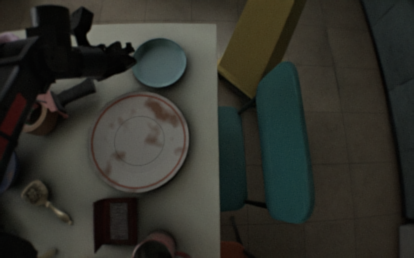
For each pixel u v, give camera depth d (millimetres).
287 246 1194
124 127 556
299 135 470
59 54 300
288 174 509
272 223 1223
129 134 552
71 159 539
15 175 477
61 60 305
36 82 267
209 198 529
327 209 1248
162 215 516
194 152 554
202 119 575
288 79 512
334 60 1484
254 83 1177
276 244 1196
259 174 1285
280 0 722
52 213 506
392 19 1246
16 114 227
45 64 269
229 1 1570
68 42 339
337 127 1369
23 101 240
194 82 598
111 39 623
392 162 1326
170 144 549
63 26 325
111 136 549
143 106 567
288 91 512
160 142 550
